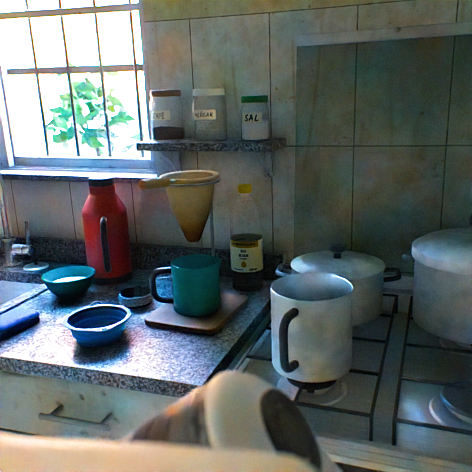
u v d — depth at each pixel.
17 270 1.574
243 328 1.144
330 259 1.096
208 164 1.425
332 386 0.930
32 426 1.131
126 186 1.521
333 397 0.892
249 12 1.292
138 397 1.023
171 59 1.383
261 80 1.324
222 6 1.308
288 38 1.278
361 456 0.771
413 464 0.748
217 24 1.323
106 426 1.011
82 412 1.078
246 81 1.336
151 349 1.065
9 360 1.058
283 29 1.277
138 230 1.546
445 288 0.961
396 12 1.193
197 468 0.176
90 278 1.333
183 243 1.510
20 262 1.625
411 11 1.183
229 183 1.420
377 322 1.173
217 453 0.184
